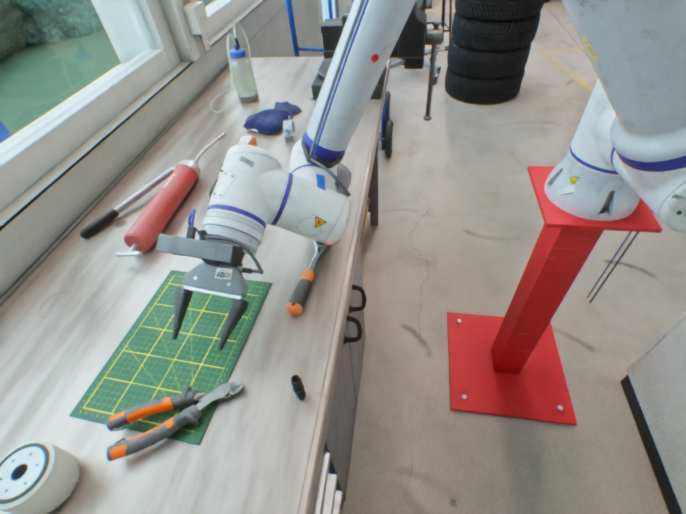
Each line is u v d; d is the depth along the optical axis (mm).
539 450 1302
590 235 940
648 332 1588
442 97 3273
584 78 3360
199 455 519
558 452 1294
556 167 911
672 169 557
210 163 1051
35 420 568
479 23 2738
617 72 485
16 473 460
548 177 928
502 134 2780
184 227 863
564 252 993
